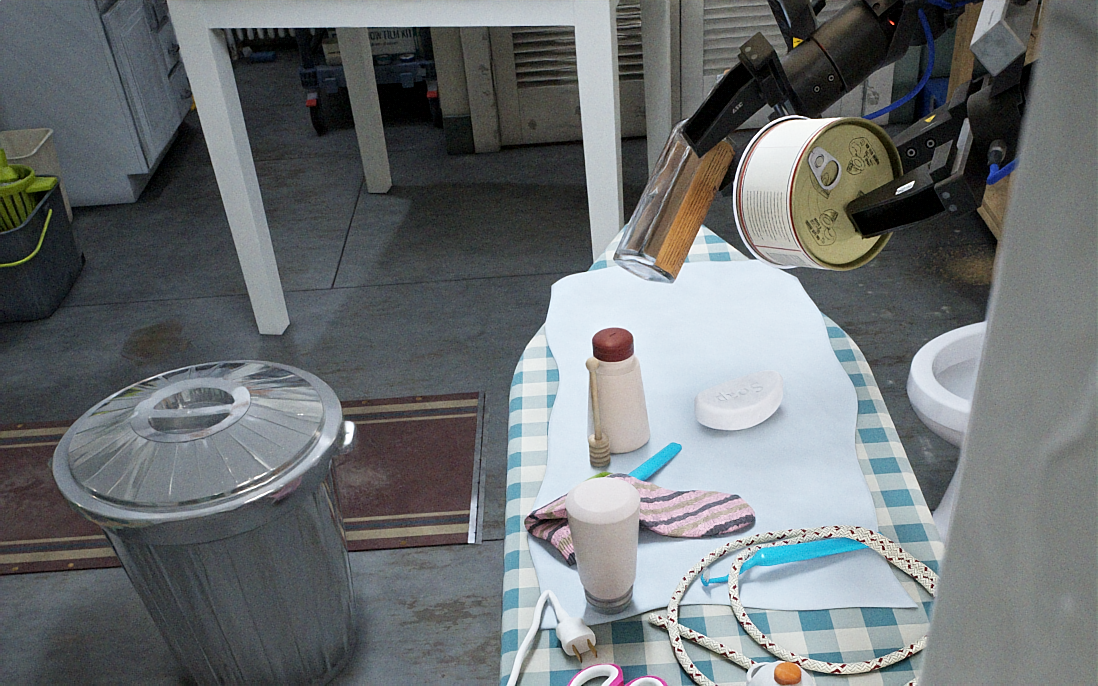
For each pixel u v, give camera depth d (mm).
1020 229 137
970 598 165
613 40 2510
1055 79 124
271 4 2563
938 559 956
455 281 3319
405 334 3102
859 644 887
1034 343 135
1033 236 133
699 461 1076
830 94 974
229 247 3575
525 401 1172
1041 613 138
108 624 2288
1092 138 116
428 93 4162
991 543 154
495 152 4042
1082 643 127
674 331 1260
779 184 798
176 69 4107
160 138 3890
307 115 4430
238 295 3327
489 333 3081
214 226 3700
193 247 3589
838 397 1143
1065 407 127
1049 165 127
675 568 963
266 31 4988
